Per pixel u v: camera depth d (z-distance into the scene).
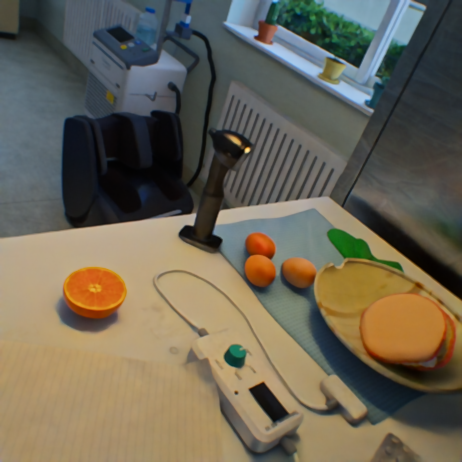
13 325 0.509
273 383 0.516
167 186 2.308
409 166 0.952
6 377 0.457
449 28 0.862
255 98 2.156
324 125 1.978
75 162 1.960
